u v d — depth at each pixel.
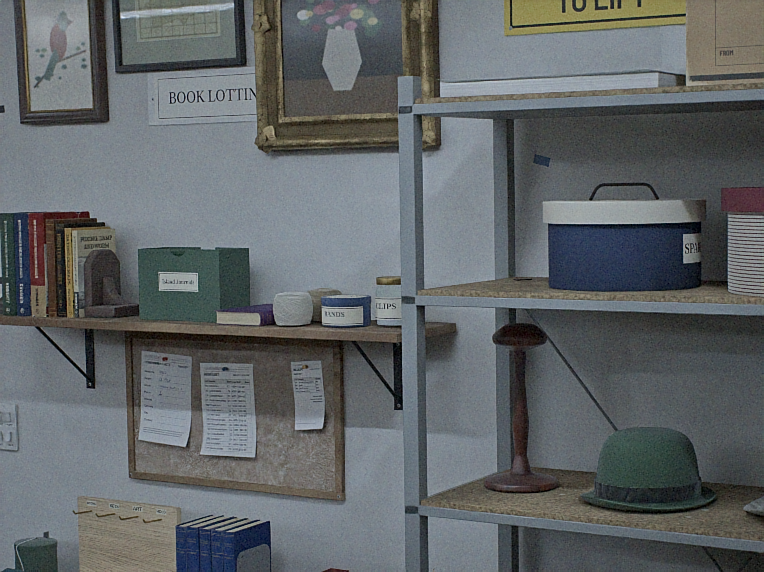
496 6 3.252
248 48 3.577
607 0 3.122
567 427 3.232
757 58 2.595
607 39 3.132
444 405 3.377
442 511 2.899
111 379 3.849
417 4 3.293
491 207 3.288
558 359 3.232
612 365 3.172
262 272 3.598
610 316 3.167
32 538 3.885
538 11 3.200
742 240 2.642
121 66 3.741
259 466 3.627
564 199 3.202
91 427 3.893
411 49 3.326
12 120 3.960
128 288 3.803
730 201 2.655
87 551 3.836
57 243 3.640
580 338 3.204
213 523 3.526
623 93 2.667
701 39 2.641
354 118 3.405
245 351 3.626
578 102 2.708
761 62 2.592
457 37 3.303
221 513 3.703
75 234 3.620
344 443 3.512
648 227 2.760
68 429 3.932
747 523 2.684
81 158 3.852
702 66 2.643
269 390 3.598
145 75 3.734
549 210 2.848
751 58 2.600
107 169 3.812
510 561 3.247
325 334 3.232
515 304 2.795
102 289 3.656
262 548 3.521
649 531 2.693
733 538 2.621
